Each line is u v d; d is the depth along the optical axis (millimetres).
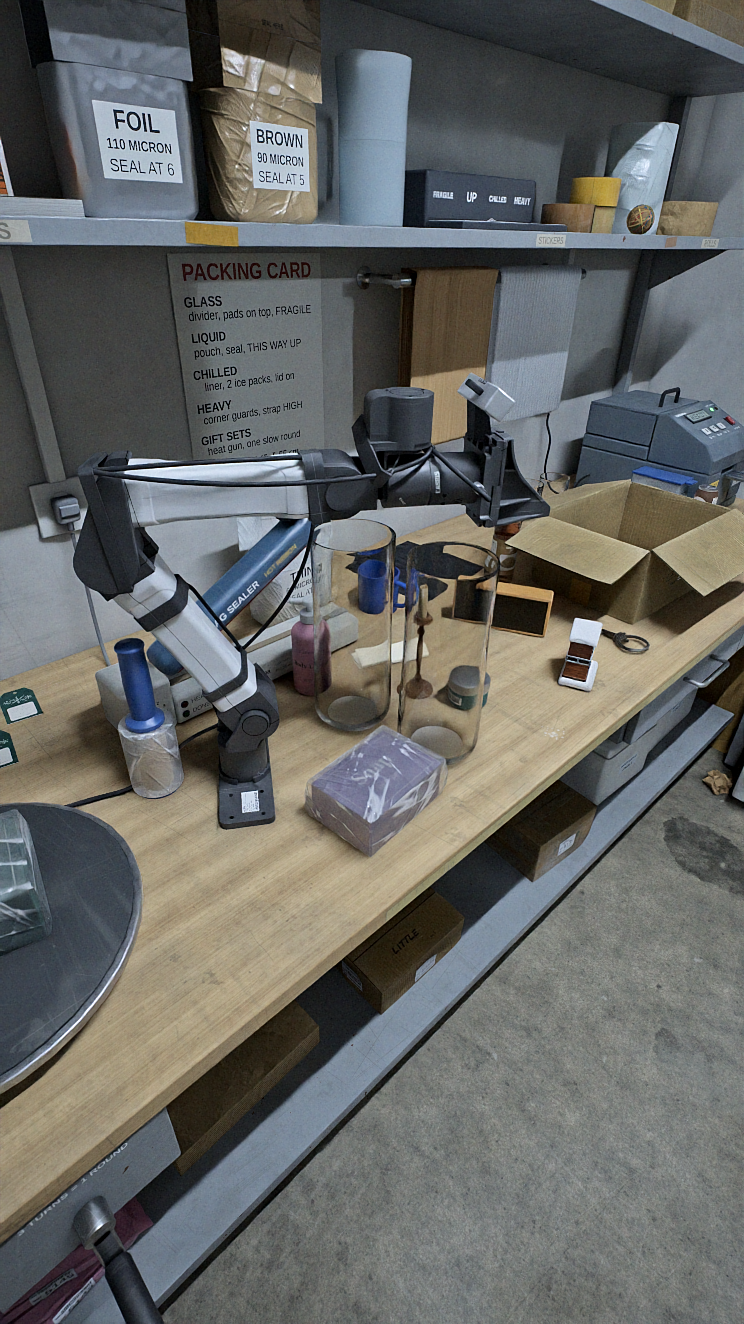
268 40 827
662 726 1974
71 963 625
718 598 1389
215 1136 1107
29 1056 557
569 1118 1330
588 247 1242
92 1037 612
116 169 773
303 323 1203
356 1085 1199
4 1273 534
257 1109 1163
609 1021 1496
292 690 1080
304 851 801
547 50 1275
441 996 1342
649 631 1266
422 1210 1200
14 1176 522
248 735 827
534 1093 1368
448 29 1159
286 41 844
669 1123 1326
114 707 934
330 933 708
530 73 1332
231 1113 1116
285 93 869
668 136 1408
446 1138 1296
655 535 1543
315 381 1273
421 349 1279
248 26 804
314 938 702
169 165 808
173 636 751
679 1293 1112
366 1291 1107
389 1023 1294
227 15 783
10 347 908
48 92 728
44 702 1040
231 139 846
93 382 1001
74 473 1037
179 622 742
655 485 1766
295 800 872
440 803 873
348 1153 1272
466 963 1404
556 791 1662
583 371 1904
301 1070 1218
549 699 1074
